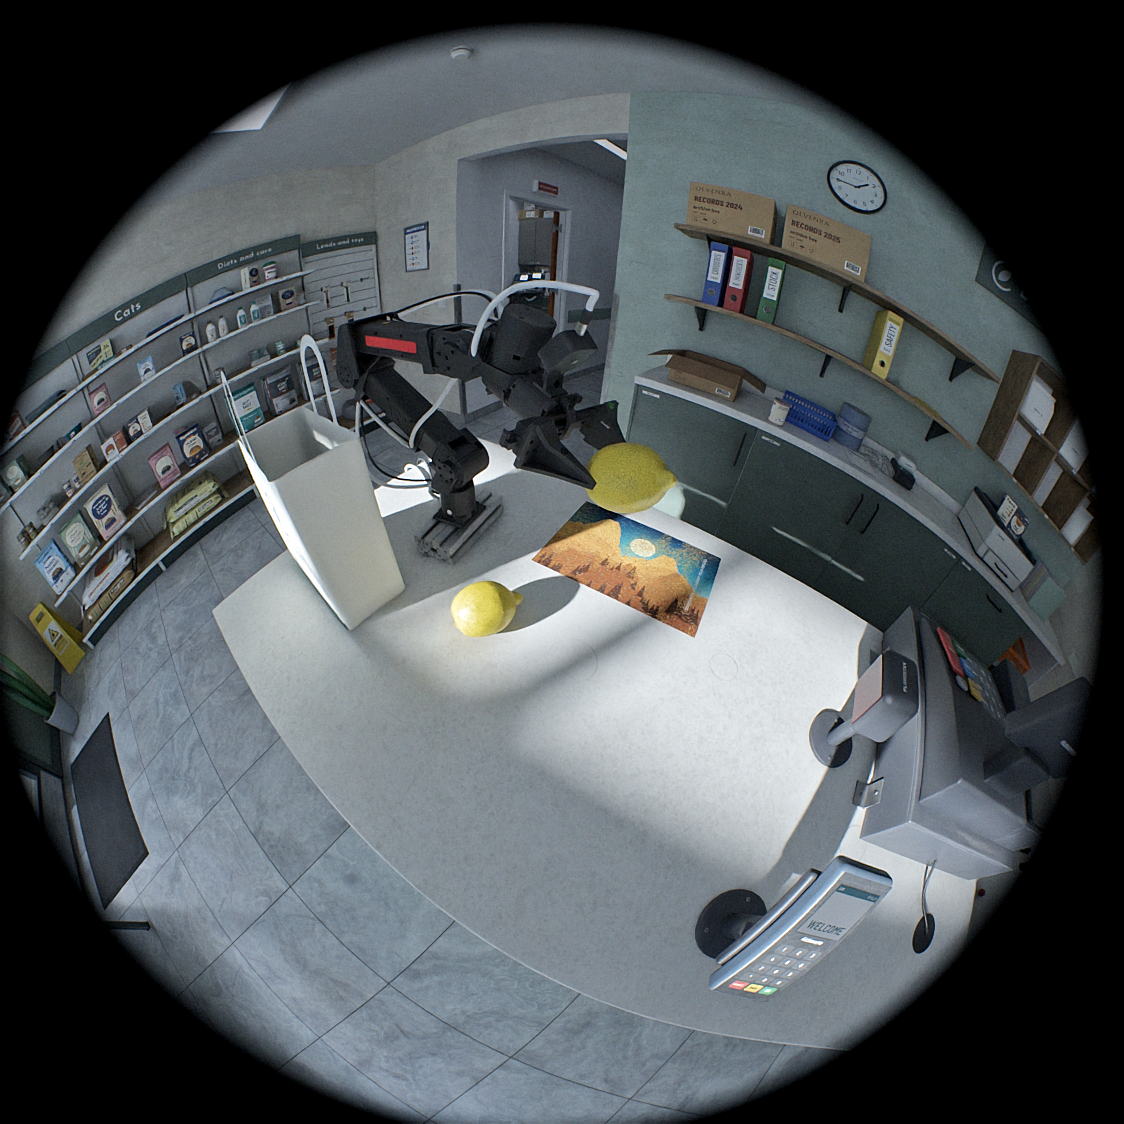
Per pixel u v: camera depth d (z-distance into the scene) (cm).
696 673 48.5
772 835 32.3
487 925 26.5
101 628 123.4
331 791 34.7
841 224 57.1
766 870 29.3
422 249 198.6
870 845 27.8
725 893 27.8
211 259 105.3
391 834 32.5
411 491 74.7
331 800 33.9
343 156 106.0
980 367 48.8
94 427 90.8
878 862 25.4
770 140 49.8
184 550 184.5
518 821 35.0
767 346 137.1
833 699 44.7
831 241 66.4
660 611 55.7
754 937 17.1
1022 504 65.6
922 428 102.6
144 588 158.3
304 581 56.4
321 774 35.9
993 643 83.9
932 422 95.9
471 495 59.0
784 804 34.9
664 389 145.7
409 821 33.8
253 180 78.9
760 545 164.2
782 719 43.2
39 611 67.9
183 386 149.9
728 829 33.7
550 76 47.2
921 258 47.6
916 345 80.6
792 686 46.7
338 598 45.5
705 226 95.2
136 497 150.1
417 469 79.4
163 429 151.1
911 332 78.5
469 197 161.1
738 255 97.4
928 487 114.3
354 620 49.9
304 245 159.0
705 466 158.7
